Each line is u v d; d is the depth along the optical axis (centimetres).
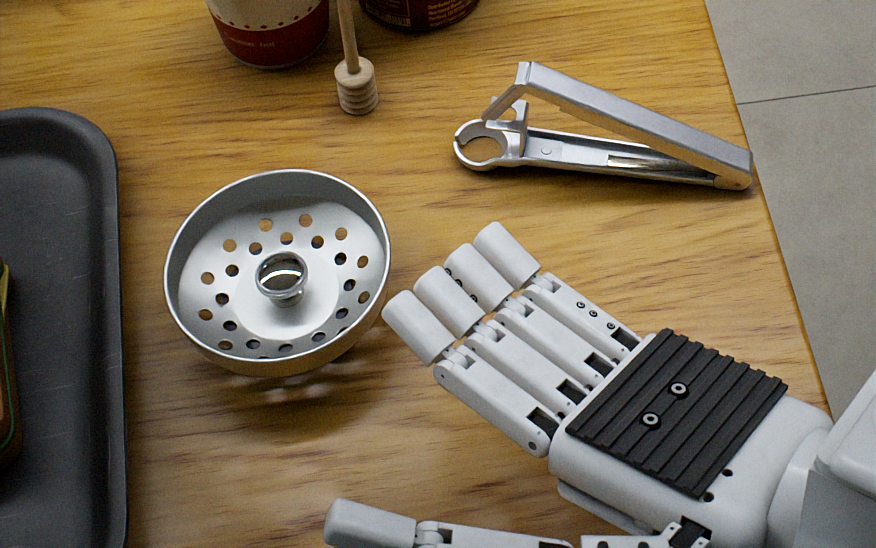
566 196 72.1
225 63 77.8
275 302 65.9
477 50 78.5
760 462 52.5
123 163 73.3
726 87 76.9
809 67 201.2
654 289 68.5
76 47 78.5
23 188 71.8
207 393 64.8
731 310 67.8
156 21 79.8
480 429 63.7
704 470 51.6
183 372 65.5
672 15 80.3
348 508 48.1
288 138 74.4
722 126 75.1
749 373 56.6
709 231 70.8
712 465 51.9
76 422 63.4
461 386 55.7
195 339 61.8
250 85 76.8
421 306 57.1
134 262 69.4
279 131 74.7
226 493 61.7
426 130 74.8
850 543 48.1
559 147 73.3
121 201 71.8
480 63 77.9
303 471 62.4
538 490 61.9
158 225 70.8
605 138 74.6
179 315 64.4
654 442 52.7
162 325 67.1
